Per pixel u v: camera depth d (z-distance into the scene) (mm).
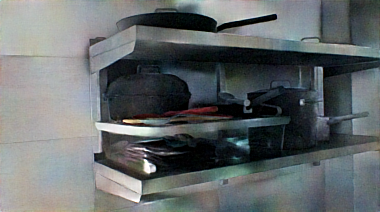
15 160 1218
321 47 1409
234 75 1757
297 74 2013
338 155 1474
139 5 1477
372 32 2103
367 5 2073
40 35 1265
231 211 1749
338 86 2051
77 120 1333
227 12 1736
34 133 1251
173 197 1567
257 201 1845
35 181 1253
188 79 1607
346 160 2026
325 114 2132
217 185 1700
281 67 1941
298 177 2021
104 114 1357
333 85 2078
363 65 1880
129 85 1185
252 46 1205
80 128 1340
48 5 1279
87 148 1354
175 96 1245
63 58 1304
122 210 1434
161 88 1211
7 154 1204
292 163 1318
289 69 1976
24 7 1236
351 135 1905
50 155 1281
